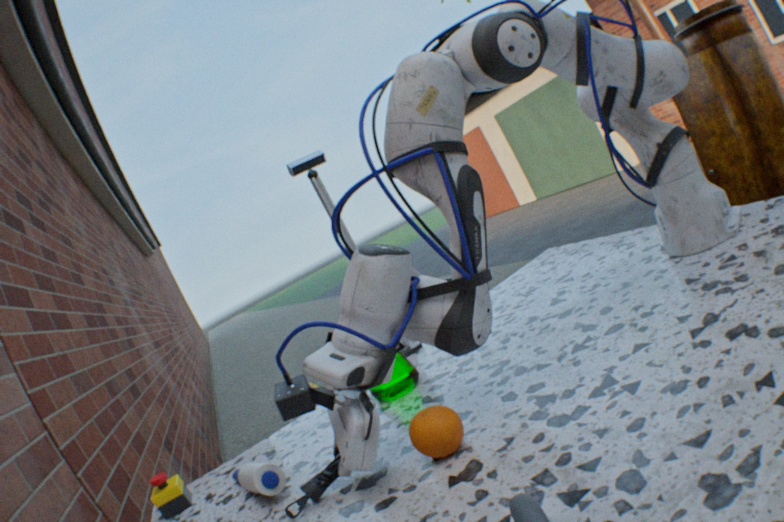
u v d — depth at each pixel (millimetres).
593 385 520
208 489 773
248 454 882
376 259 552
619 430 409
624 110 710
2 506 397
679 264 701
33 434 654
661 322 562
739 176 1476
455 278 579
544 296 950
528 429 508
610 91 702
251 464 656
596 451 400
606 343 603
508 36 501
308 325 520
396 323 570
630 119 712
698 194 677
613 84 645
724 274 566
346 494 558
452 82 555
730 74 1398
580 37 585
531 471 427
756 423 288
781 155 1368
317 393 571
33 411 710
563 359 632
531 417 530
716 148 1487
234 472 750
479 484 451
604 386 504
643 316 611
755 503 217
